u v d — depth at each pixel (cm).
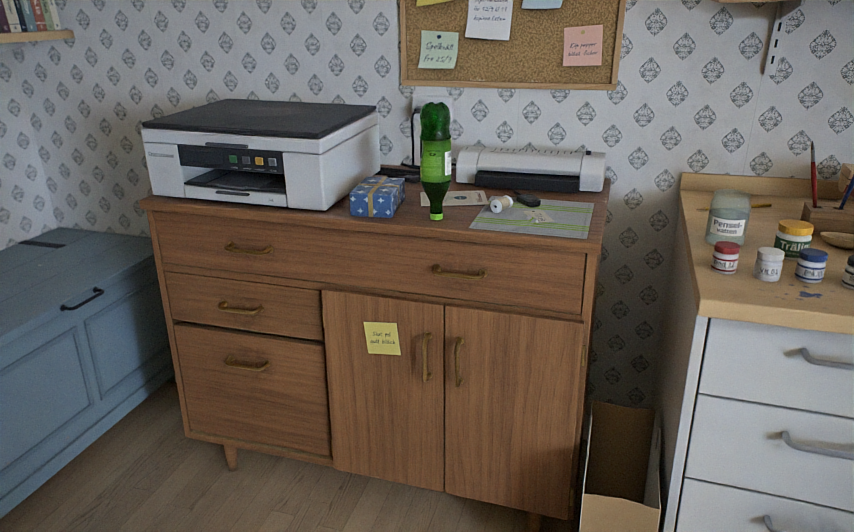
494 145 167.8
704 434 115.3
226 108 158.6
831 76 141.2
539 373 132.4
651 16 146.8
